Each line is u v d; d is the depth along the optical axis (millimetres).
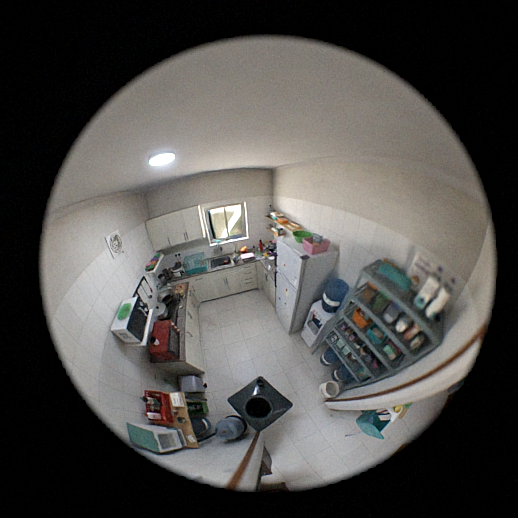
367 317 891
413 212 520
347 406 630
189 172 1515
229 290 2876
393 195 641
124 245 1055
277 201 2591
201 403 925
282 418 921
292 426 790
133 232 1285
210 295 2747
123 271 990
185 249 2538
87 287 351
